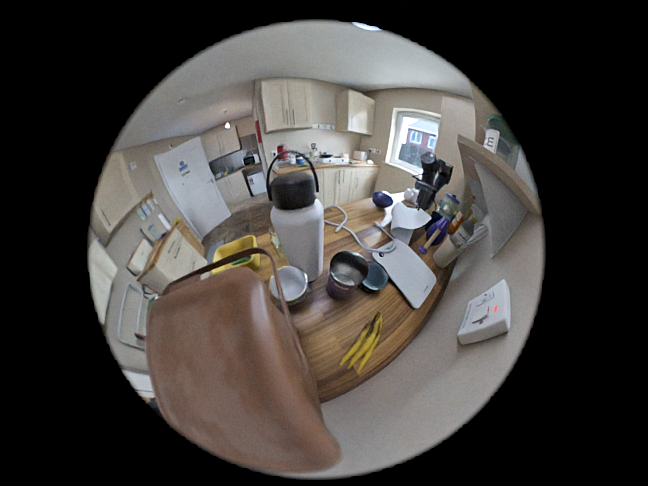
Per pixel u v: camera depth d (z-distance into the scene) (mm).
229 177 2119
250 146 2148
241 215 2246
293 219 150
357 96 685
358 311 245
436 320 159
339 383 139
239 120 1417
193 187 1247
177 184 920
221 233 1890
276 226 164
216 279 77
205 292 68
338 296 243
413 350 137
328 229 432
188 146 710
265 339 52
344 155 1635
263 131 980
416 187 328
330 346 198
